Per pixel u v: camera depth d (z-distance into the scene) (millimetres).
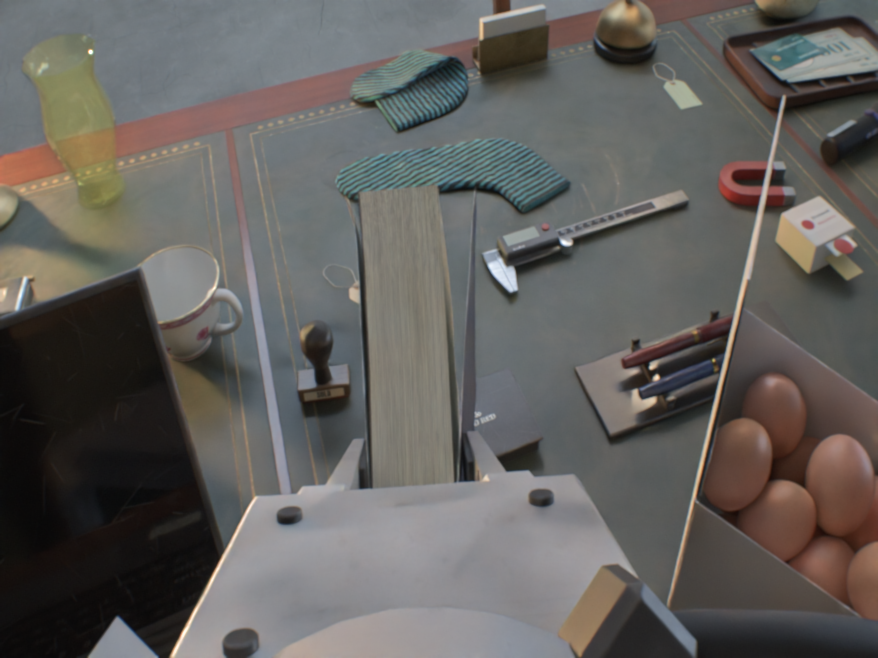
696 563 487
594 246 832
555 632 126
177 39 2868
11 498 491
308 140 983
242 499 660
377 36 2790
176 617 565
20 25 3033
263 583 149
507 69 1063
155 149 991
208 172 953
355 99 1028
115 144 1004
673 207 861
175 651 128
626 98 1004
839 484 513
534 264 819
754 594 479
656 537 616
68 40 2923
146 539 536
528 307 781
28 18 3067
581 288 794
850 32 1075
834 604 452
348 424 703
